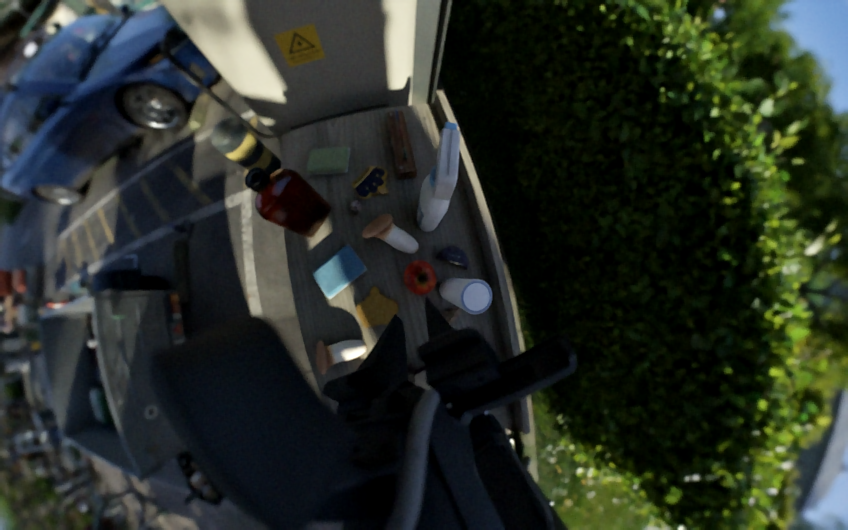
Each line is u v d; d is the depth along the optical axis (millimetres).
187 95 1047
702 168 334
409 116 465
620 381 667
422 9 589
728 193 271
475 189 400
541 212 1203
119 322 451
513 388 70
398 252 416
